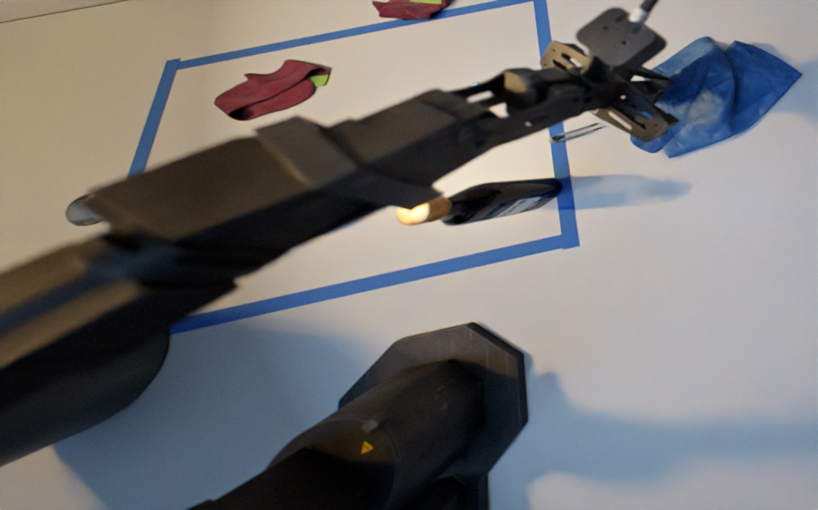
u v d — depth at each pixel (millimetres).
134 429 327
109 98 460
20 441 280
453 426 289
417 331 349
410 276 368
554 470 306
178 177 119
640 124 289
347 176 129
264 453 318
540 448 312
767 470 301
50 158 431
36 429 286
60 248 103
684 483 300
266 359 345
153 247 103
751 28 466
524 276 364
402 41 477
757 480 299
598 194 393
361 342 347
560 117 211
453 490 291
